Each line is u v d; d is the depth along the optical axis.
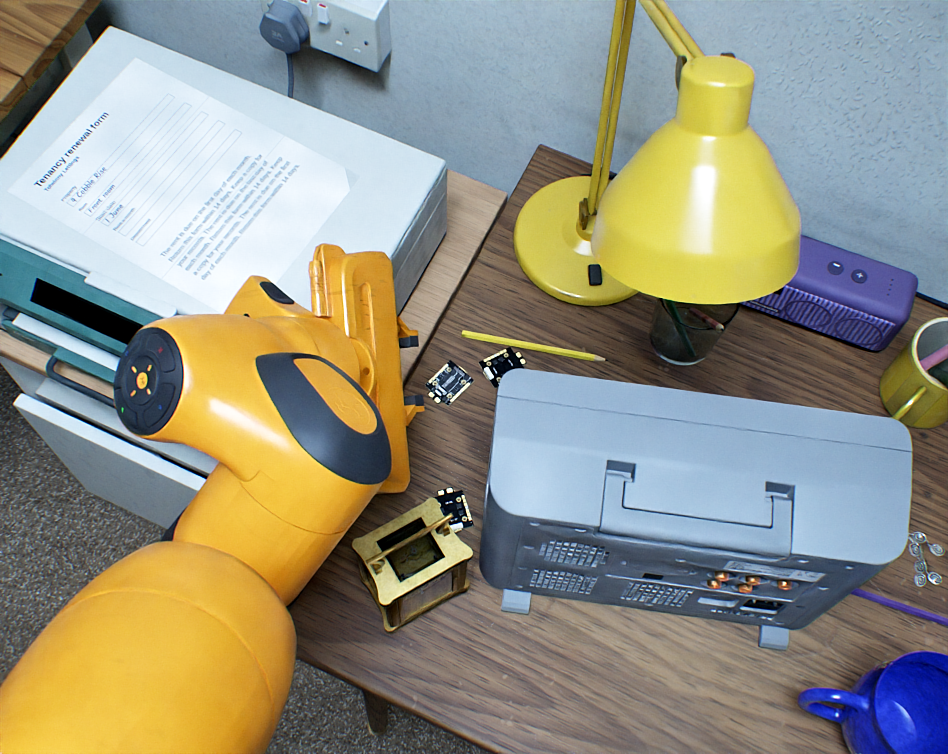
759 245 0.677
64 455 1.606
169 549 0.511
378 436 0.717
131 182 1.169
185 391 0.681
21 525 1.802
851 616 1.035
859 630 1.029
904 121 1.038
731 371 1.139
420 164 1.191
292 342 0.779
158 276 1.122
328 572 1.035
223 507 0.709
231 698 0.451
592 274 1.152
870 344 1.129
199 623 0.464
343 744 1.674
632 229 0.691
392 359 0.920
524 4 1.125
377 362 0.900
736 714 0.993
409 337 0.964
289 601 0.751
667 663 1.010
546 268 1.163
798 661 1.015
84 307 1.127
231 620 0.479
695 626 1.025
